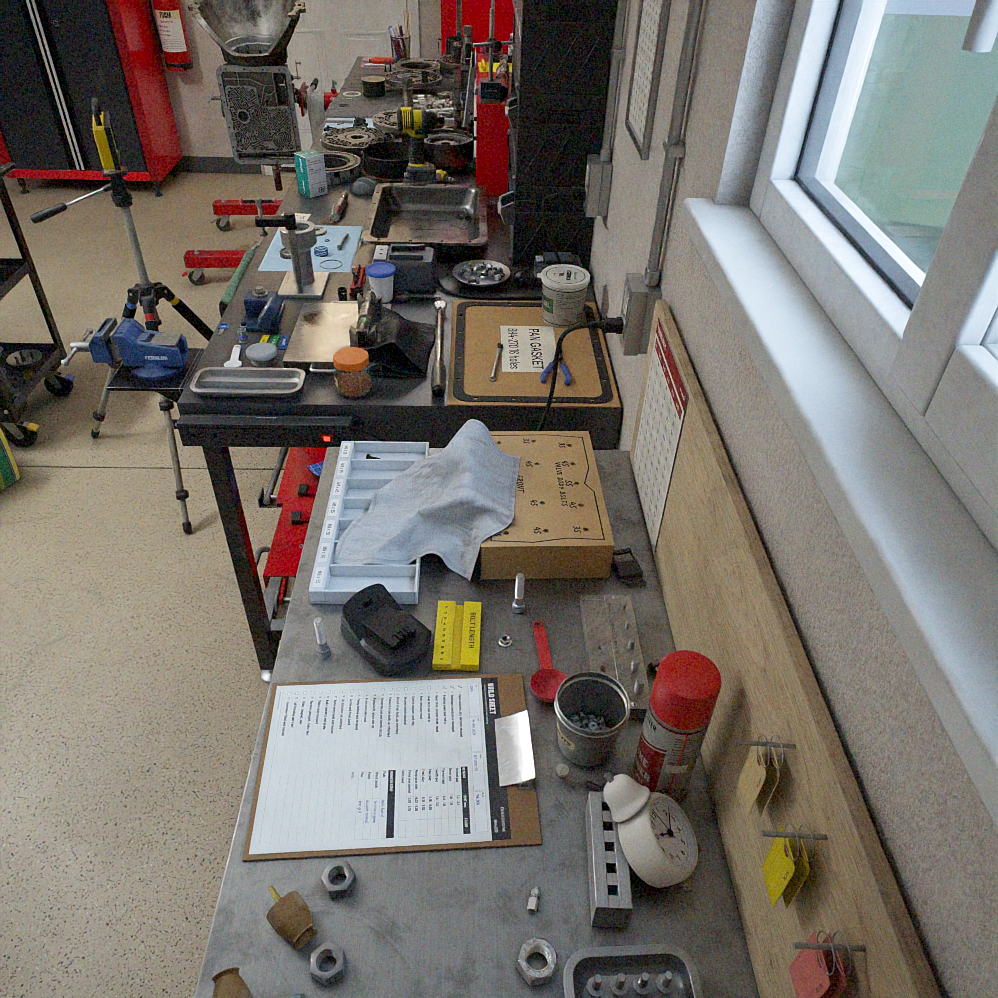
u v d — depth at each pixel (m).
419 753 0.940
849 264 0.740
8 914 1.642
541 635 1.078
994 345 0.523
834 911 0.603
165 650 2.173
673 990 0.756
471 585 1.155
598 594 1.149
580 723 0.963
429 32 4.612
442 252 2.056
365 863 0.842
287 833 0.861
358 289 1.883
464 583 1.158
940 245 0.542
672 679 0.790
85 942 1.606
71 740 1.954
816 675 0.688
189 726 1.994
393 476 1.336
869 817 0.578
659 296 1.265
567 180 1.920
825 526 0.674
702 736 0.826
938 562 0.509
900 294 0.688
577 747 0.907
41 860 1.729
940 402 0.540
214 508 2.625
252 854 0.843
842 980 0.559
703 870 0.847
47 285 3.821
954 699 0.435
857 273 0.725
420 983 0.757
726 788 0.858
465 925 0.798
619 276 1.635
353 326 1.732
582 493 1.219
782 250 0.876
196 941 1.613
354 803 0.890
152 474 2.750
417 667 1.040
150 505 2.627
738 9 0.909
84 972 1.564
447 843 0.858
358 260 2.060
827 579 0.669
